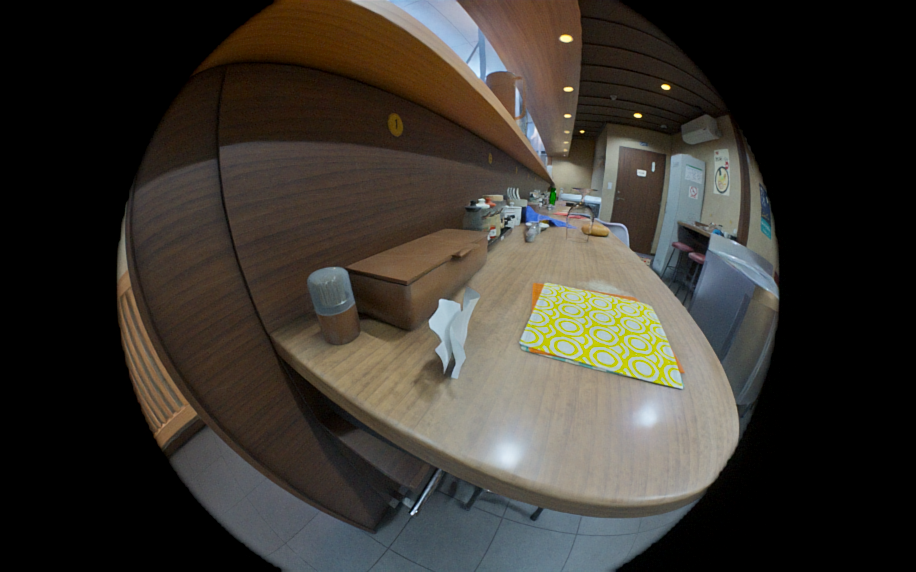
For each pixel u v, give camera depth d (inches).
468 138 23.51
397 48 7.17
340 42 5.79
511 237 25.74
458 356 6.53
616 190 132.16
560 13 19.31
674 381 5.38
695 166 65.33
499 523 20.79
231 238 6.91
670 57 22.44
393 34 5.99
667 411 4.54
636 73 46.41
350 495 15.62
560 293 11.89
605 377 6.36
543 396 6.02
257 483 21.05
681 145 83.21
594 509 3.11
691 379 5.26
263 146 6.76
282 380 9.94
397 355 7.88
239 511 13.76
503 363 7.41
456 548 17.66
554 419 5.26
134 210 2.11
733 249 24.26
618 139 116.80
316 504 10.93
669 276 94.15
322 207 10.27
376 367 7.30
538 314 9.99
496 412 5.65
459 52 71.08
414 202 17.18
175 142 3.21
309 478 11.44
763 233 28.26
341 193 11.10
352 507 15.89
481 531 19.92
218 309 6.76
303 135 8.22
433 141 17.63
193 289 5.65
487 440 4.90
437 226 21.20
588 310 10.10
